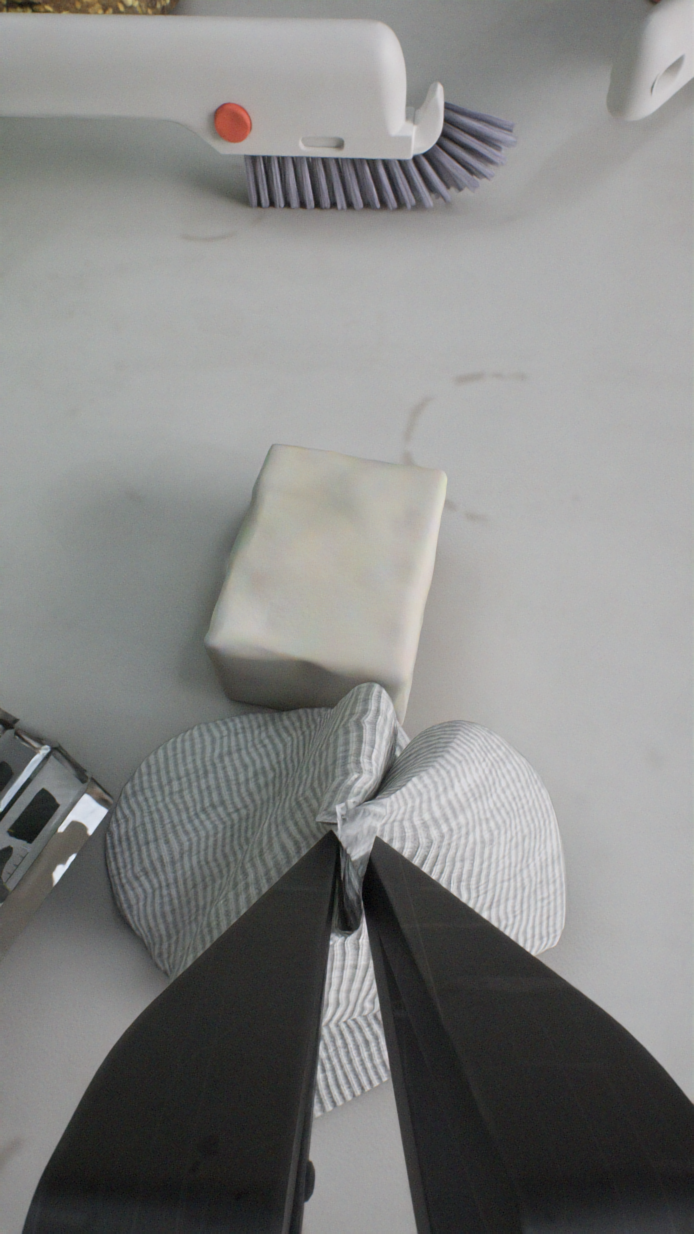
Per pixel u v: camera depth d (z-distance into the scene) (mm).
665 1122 68
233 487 273
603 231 333
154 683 238
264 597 207
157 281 323
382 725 157
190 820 208
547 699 234
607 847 213
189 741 225
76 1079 190
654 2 420
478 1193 71
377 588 208
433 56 399
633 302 313
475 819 152
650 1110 70
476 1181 71
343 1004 174
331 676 201
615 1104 70
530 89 384
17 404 292
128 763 227
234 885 149
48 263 329
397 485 224
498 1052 77
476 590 252
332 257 328
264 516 219
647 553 257
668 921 204
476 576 254
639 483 271
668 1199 61
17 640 246
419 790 138
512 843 164
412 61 397
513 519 264
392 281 321
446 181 336
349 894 122
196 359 302
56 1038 194
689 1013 194
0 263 330
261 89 296
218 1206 60
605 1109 70
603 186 348
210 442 282
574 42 403
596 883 209
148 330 310
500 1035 80
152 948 196
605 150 360
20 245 335
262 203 342
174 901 199
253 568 212
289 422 286
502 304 313
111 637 246
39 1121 186
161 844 206
